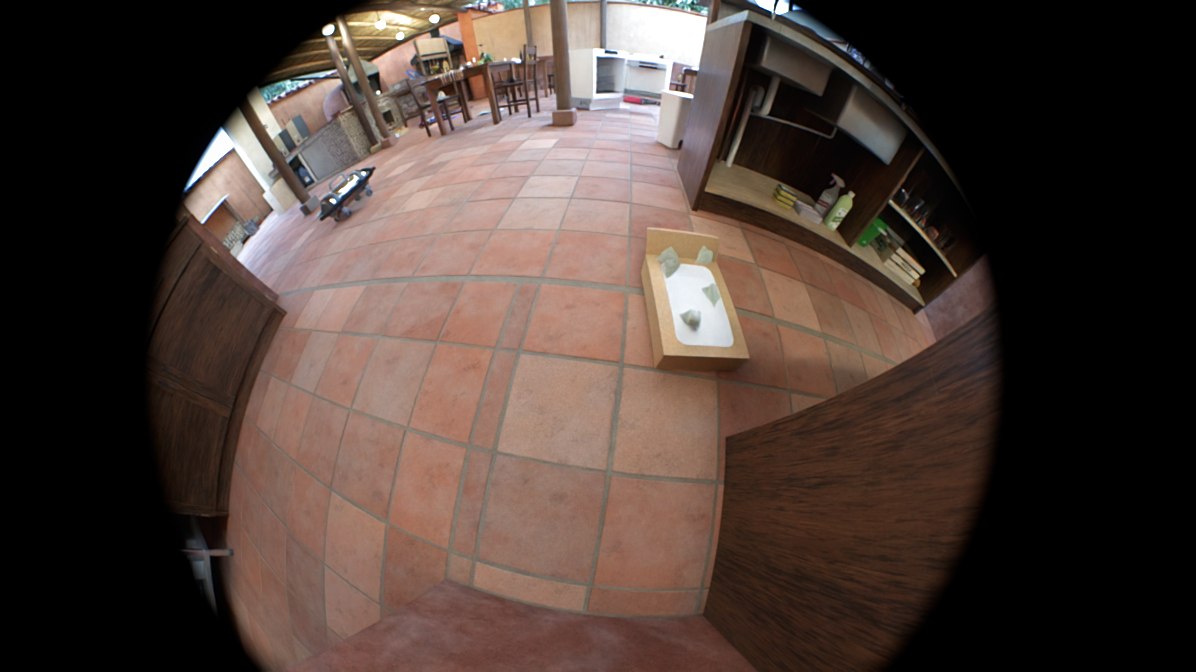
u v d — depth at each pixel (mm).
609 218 902
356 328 745
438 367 663
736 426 572
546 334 690
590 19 1722
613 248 825
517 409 611
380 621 208
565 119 1529
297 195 1278
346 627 330
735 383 620
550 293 748
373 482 533
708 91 531
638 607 415
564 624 364
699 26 1385
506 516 513
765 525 327
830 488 213
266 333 734
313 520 468
